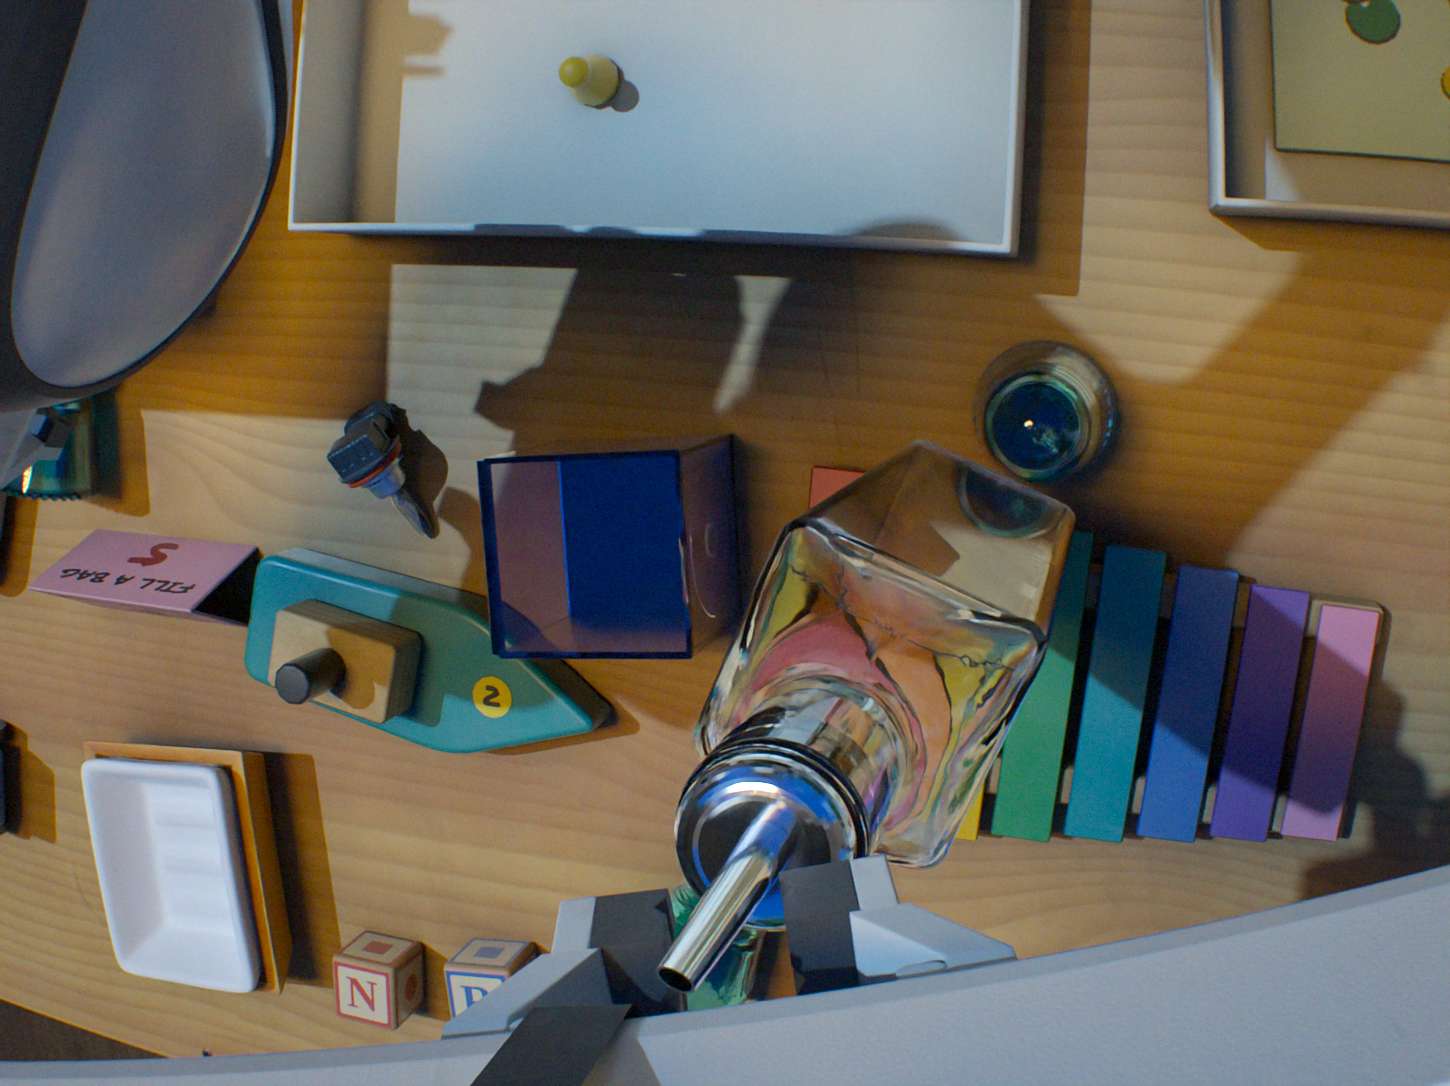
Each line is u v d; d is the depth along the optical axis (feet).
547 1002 0.544
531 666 1.967
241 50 0.686
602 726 2.051
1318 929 0.444
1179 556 1.817
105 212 0.649
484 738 1.998
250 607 2.167
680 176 1.886
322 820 2.198
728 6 1.832
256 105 0.724
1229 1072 0.383
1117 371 1.799
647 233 1.750
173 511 2.177
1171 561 1.820
